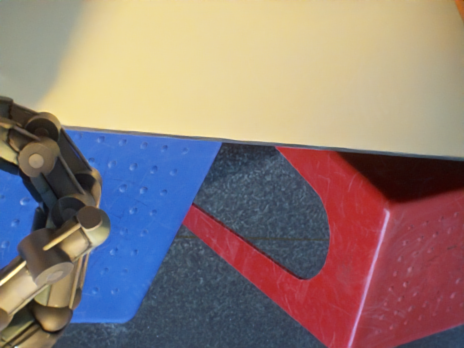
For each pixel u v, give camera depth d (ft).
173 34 2.358
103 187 3.714
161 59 2.379
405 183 4.732
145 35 2.321
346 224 4.847
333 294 5.028
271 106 2.633
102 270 3.928
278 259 6.928
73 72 2.278
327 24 2.579
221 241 5.634
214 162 6.153
